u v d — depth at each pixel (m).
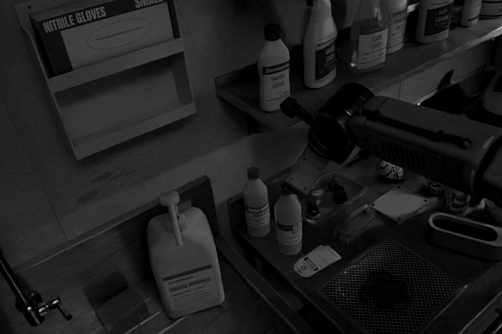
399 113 0.524
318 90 1.030
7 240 0.947
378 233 1.276
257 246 1.272
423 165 0.506
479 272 1.136
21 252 0.980
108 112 0.950
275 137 1.308
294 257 1.227
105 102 0.936
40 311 0.981
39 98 0.857
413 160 0.514
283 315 1.068
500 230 1.164
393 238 1.243
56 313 1.081
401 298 1.082
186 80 0.952
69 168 0.960
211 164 1.202
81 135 0.937
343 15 1.251
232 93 1.055
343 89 0.598
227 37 1.052
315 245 1.257
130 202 1.097
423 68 1.105
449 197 1.272
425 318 1.035
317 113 0.593
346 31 1.270
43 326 1.075
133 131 0.917
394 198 1.377
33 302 0.969
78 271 1.065
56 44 0.762
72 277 1.062
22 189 0.918
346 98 0.583
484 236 1.175
